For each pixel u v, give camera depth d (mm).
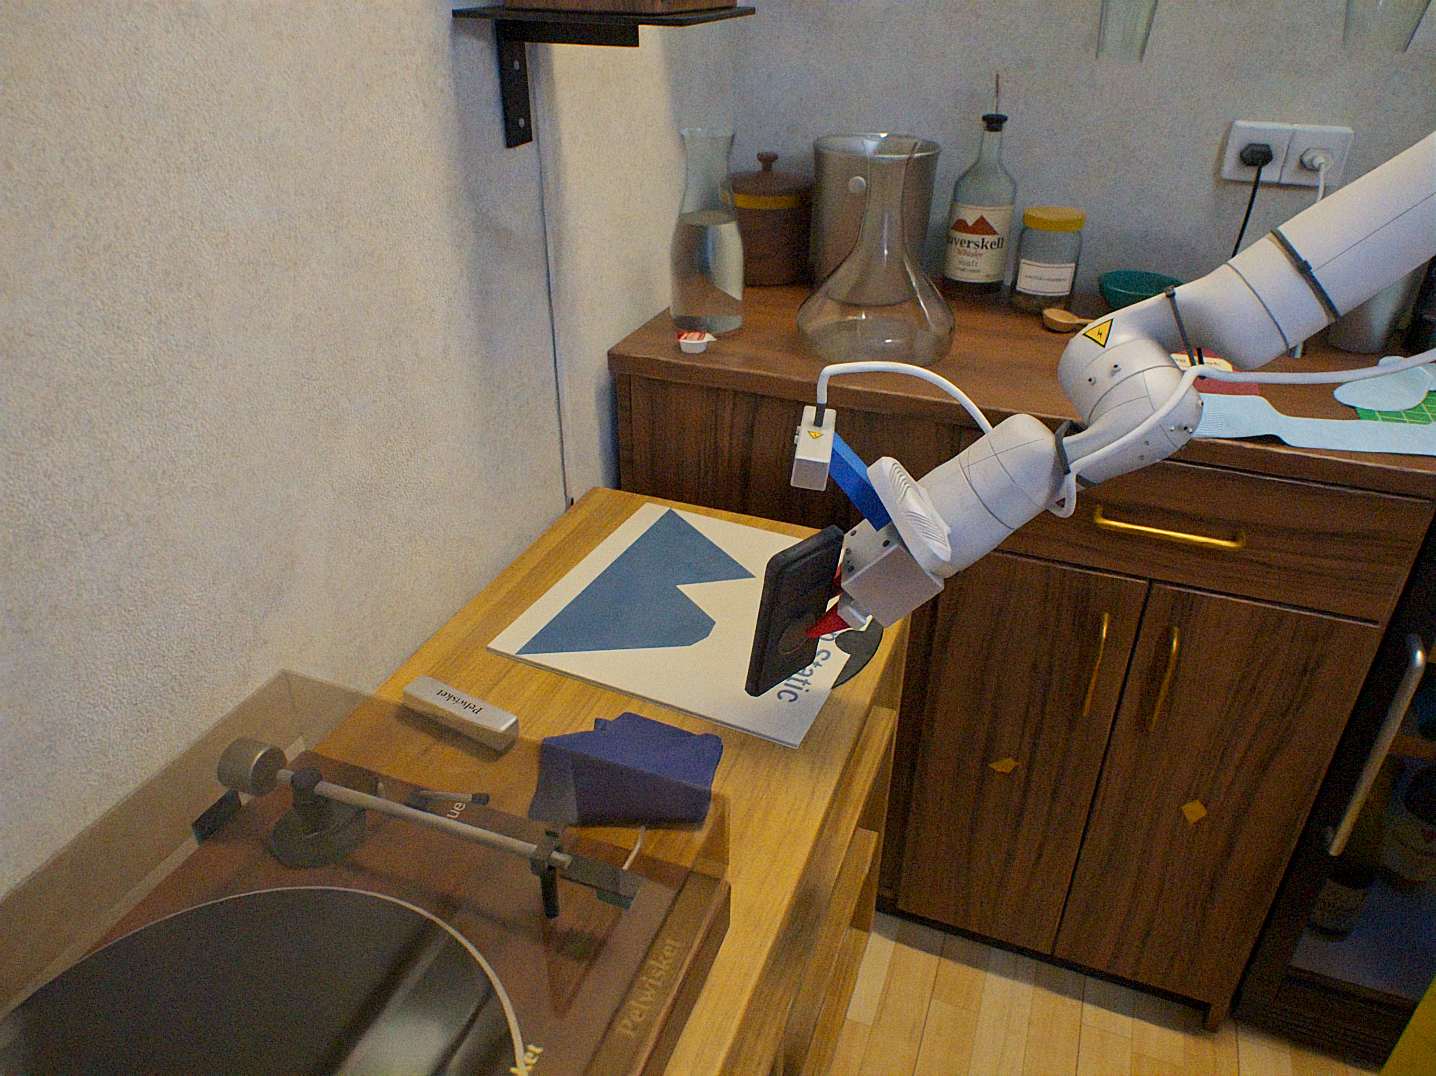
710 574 1073
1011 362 1189
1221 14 1233
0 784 610
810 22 1402
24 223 560
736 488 1268
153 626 693
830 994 1357
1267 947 1321
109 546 649
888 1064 1370
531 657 947
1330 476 987
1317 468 987
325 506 832
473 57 902
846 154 1264
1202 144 1304
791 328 1284
